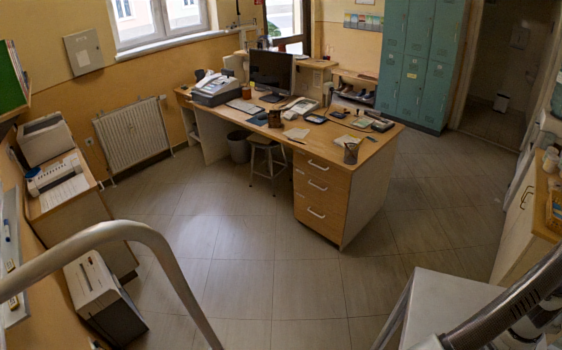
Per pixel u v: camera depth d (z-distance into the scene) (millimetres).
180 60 2767
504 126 3494
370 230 2065
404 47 2970
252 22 3118
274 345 1391
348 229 1835
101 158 2526
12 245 643
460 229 1984
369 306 1551
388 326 933
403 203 2288
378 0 3284
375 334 1399
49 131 1537
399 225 2084
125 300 1293
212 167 2876
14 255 612
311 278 1753
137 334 1379
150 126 2701
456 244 1867
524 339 372
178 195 2516
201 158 3035
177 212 2325
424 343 217
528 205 1322
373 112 1953
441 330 589
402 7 2740
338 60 4223
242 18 3095
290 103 2133
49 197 1259
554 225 945
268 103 2284
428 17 2592
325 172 1647
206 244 2025
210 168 2862
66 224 1278
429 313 634
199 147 3242
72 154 1649
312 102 2122
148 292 1672
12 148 1325
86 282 1173
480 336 191
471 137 3218
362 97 4019
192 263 1880
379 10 3350
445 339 208
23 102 963
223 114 2143
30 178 1326
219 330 1470
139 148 2693
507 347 391
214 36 2938
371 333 1407
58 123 1602
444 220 2082
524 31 3107
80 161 1563
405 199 2328
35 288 799
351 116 2014
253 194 2489
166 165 2954
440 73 2804
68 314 988
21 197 1201
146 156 2789
